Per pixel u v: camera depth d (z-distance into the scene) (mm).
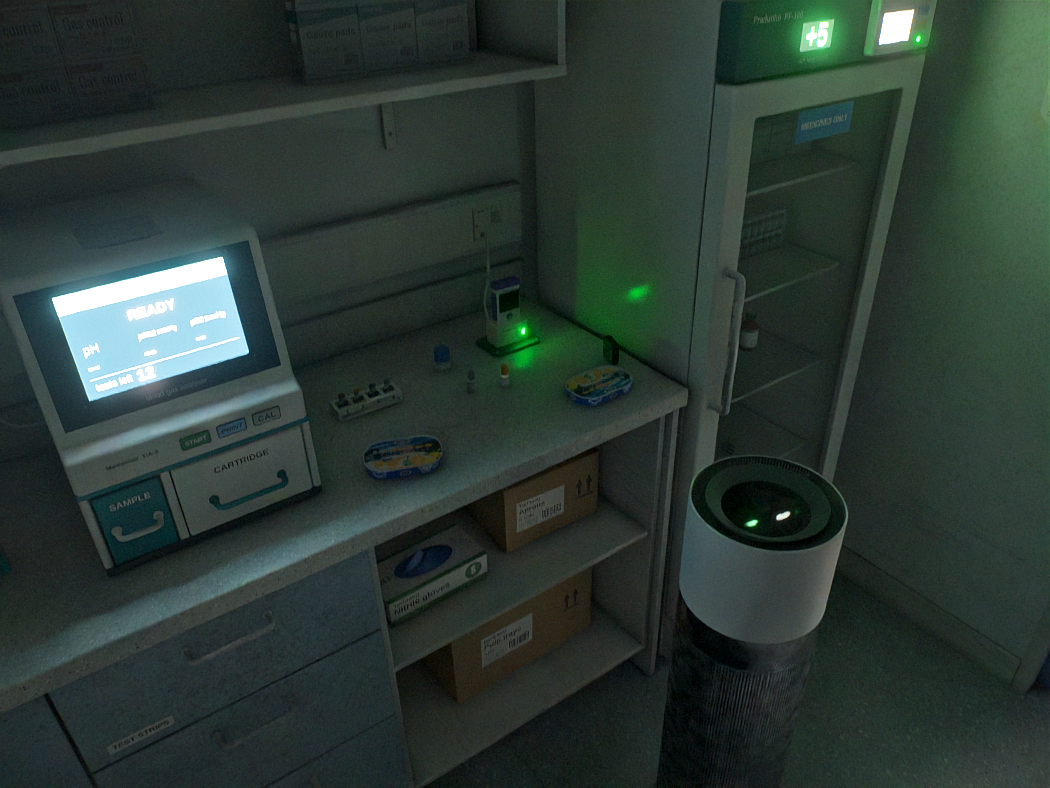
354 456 1461
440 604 1682
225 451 1224
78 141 1088
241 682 1292
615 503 1944
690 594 1283
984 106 1660
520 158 1879
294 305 1694
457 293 1917
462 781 1871
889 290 1988
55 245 1129
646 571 1928
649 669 2100
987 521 1967
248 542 1266
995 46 1604
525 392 1639
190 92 1353
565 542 1838
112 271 1084
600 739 1958
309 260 1631
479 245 1864
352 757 1537
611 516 1912
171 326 1145
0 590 1184
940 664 2122
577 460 1806
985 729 1949
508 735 1974
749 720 1331
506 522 1763
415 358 1774
